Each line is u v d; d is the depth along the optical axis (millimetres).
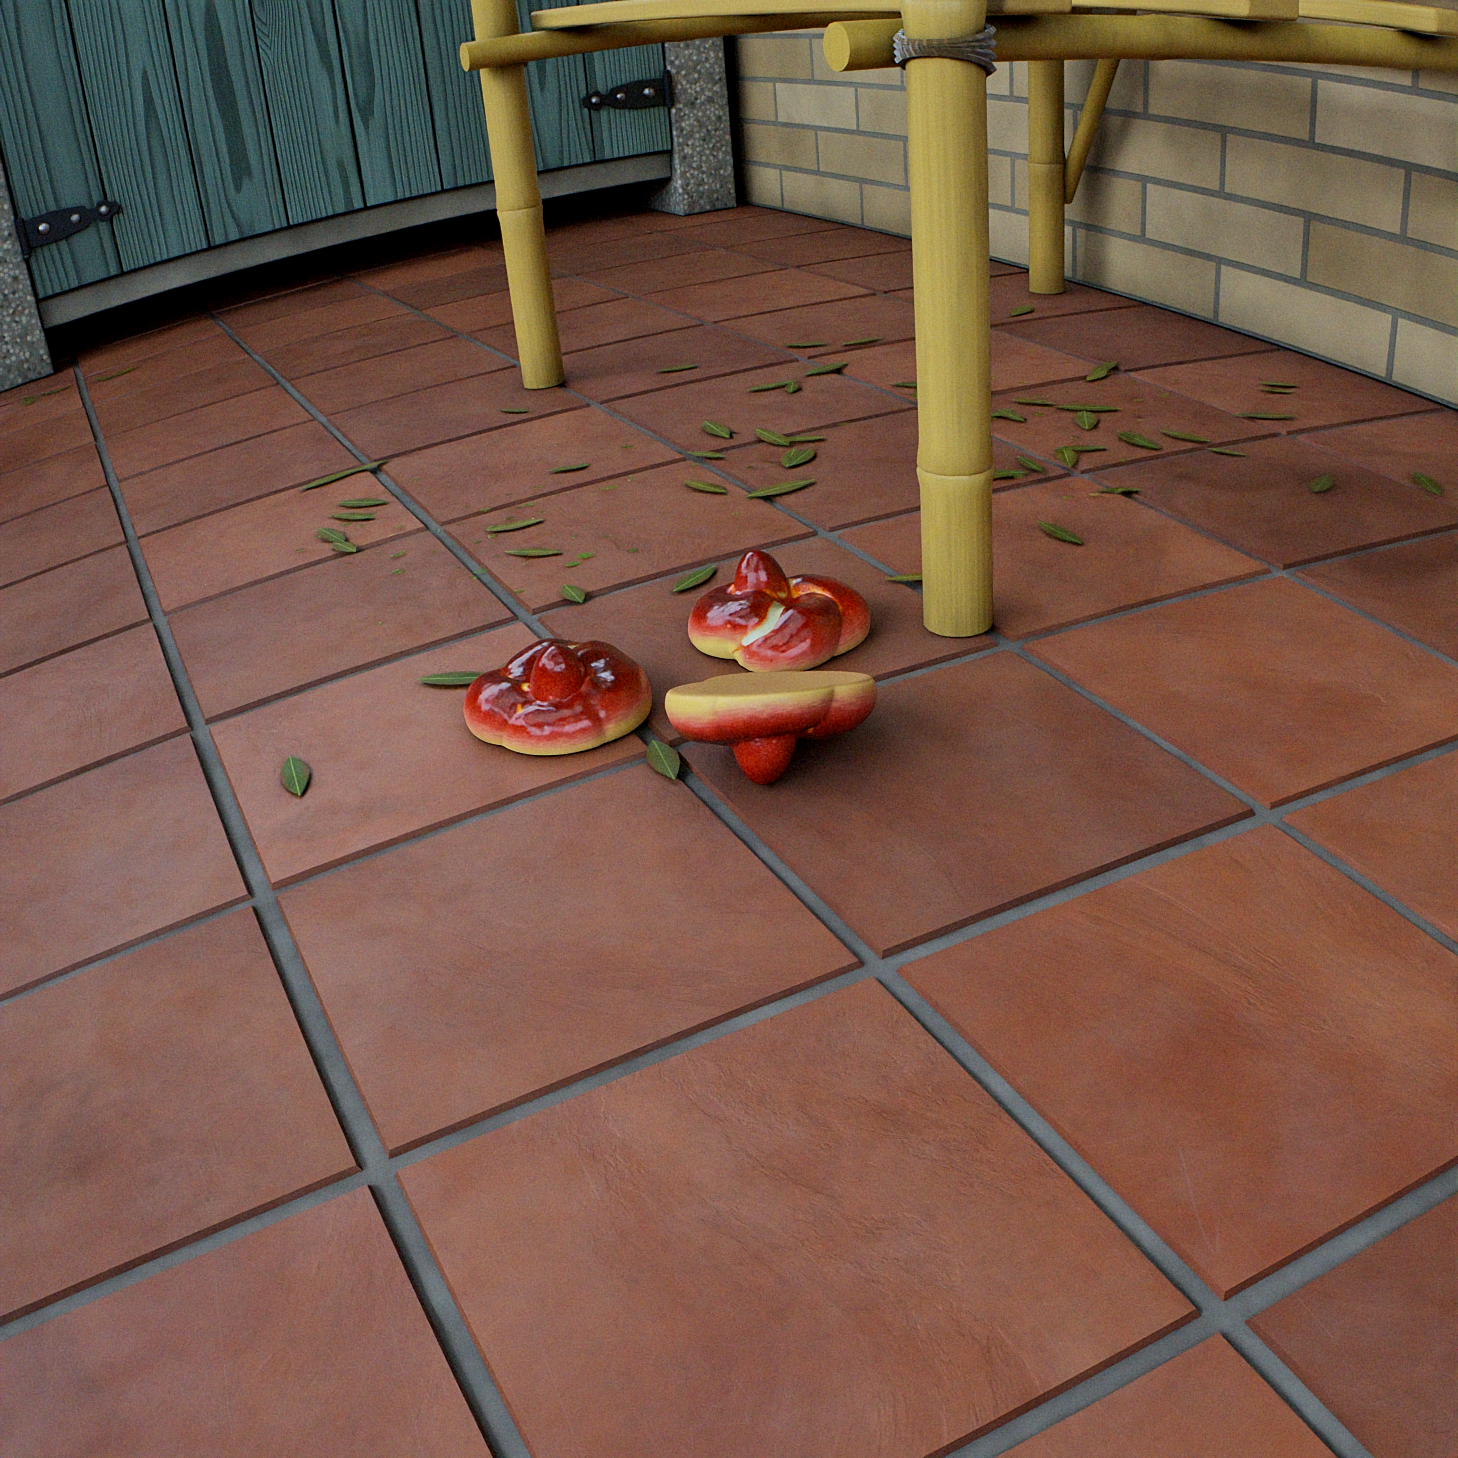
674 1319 435
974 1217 459
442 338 1385
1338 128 1030
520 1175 481
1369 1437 391
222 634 835
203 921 608
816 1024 531
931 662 739
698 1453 399
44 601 923
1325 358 1176
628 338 1304
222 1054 536
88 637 859
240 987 566
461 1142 498
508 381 1216
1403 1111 484
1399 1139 475
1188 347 1205
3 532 1068
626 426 1076
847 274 1476
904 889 588
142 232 1513
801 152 1746
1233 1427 397
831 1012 535
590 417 1103
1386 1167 466
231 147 1503
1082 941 559
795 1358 422
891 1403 409
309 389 1282
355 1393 418
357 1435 407
